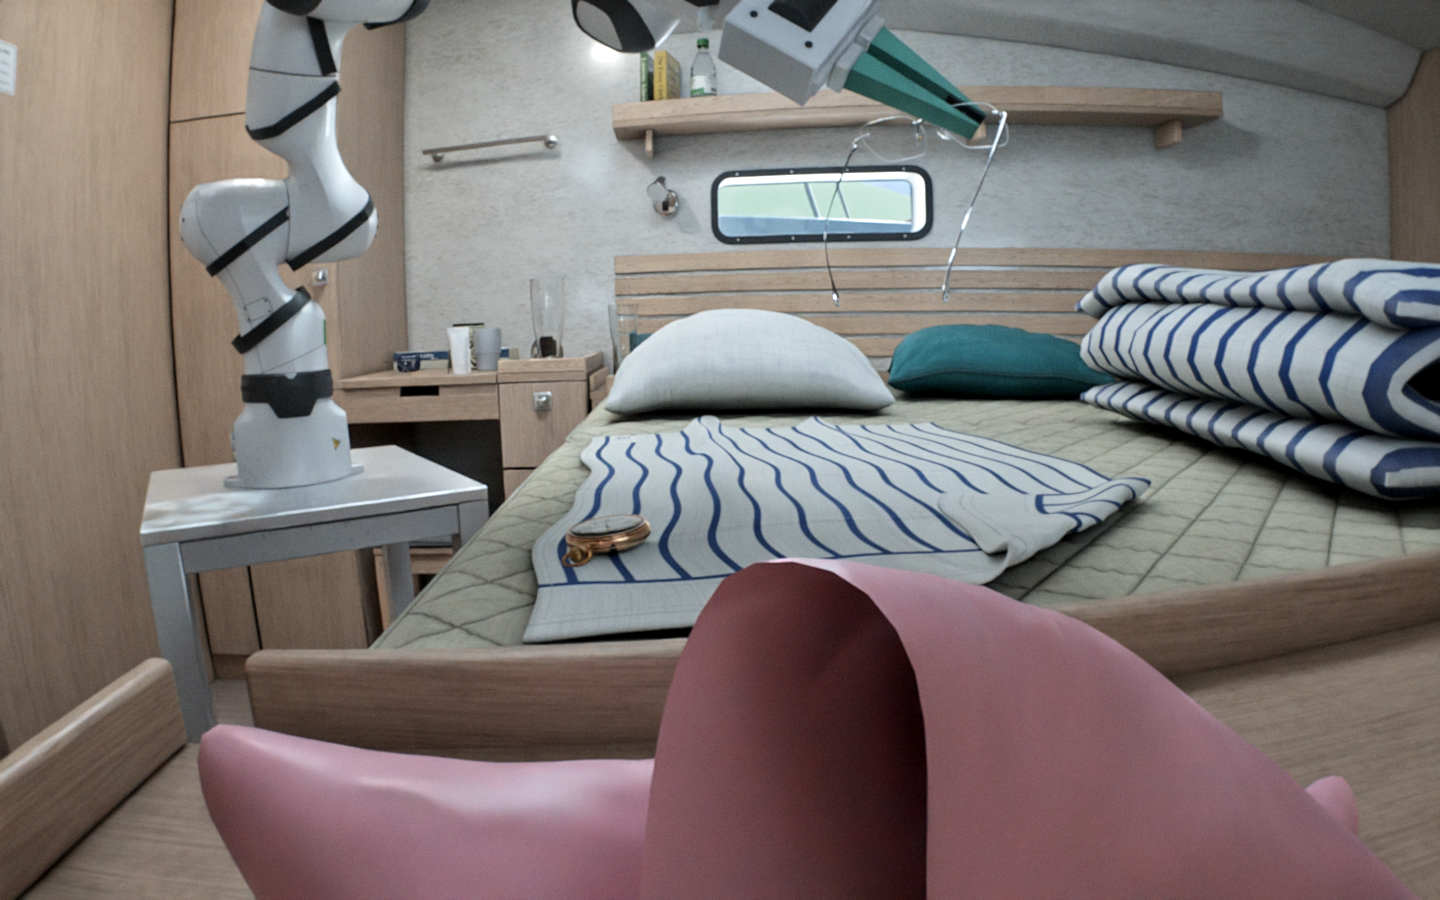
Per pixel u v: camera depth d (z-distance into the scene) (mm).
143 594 1602
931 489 626
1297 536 468
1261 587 317
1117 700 98
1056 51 1872
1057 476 661
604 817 86
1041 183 1927
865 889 77
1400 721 250
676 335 1218
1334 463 533
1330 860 88
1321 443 554
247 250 889
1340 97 1740
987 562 430
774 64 568
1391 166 1736
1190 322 749
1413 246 1694
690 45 2031
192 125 1680
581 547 448
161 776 236
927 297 2009
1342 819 134
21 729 1165
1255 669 310
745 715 77
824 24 562
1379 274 497
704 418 970
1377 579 327
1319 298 561
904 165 1976
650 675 280
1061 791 86
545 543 486
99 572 1450
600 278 2158
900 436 913
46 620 1272
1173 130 1765
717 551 470
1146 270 904
